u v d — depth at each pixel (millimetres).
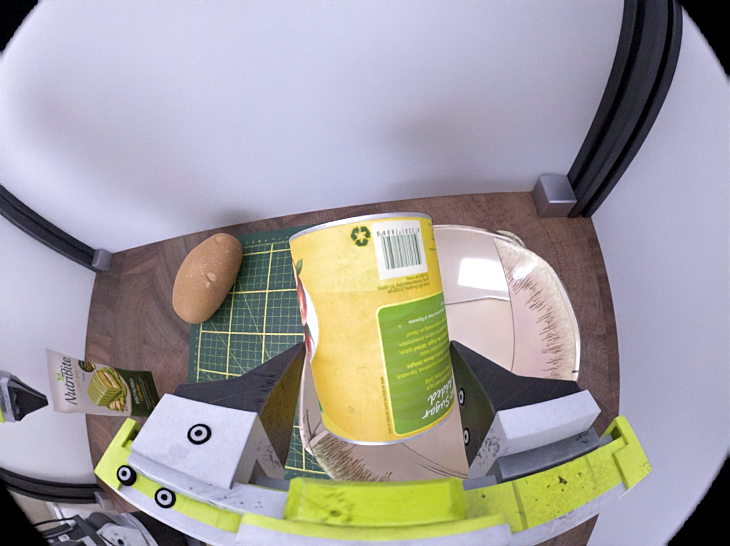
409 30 136
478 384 88
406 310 117
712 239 65
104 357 365
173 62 137
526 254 209
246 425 69
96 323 401
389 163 268
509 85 166
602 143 169
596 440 55
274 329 304
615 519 91
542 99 171
